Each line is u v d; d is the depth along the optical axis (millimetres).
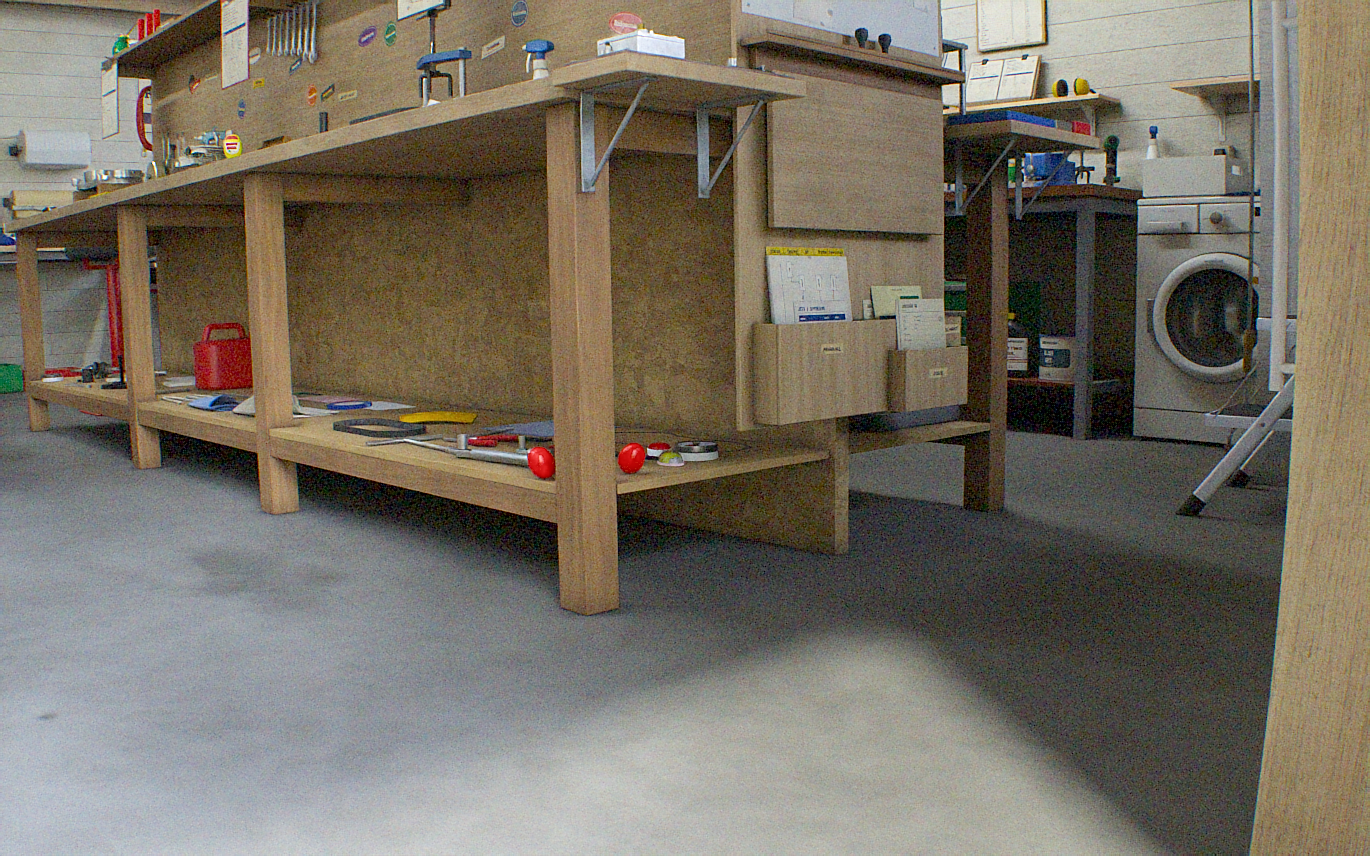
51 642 1706
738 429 2033
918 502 2812
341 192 2792
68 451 3880
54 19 6777
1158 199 3681
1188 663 1572
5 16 6567
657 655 1676
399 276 3344
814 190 2050
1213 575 2046
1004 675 1556
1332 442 832
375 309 3466
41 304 6943
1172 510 2647
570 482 1870
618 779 1245
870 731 1371
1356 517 824
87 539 2455
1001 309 2637
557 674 1595
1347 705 839
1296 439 852
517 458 2082
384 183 2870
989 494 2673
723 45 2336
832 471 2259
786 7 2008
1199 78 4051
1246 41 3900
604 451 1874
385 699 1492
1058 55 4445
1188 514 2577
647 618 1865
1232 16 3922
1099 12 4294
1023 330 4081
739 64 1944
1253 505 2679
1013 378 4078
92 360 7206
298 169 2620
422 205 3216
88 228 4404
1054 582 2036
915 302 2240
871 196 2161
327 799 1184
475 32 2952
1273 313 916
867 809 1160
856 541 2400
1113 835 1076
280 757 1293
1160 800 1146
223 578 2123
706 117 1916
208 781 1219
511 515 2717
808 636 1756
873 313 2246
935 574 2115
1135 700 1439
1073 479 3095
